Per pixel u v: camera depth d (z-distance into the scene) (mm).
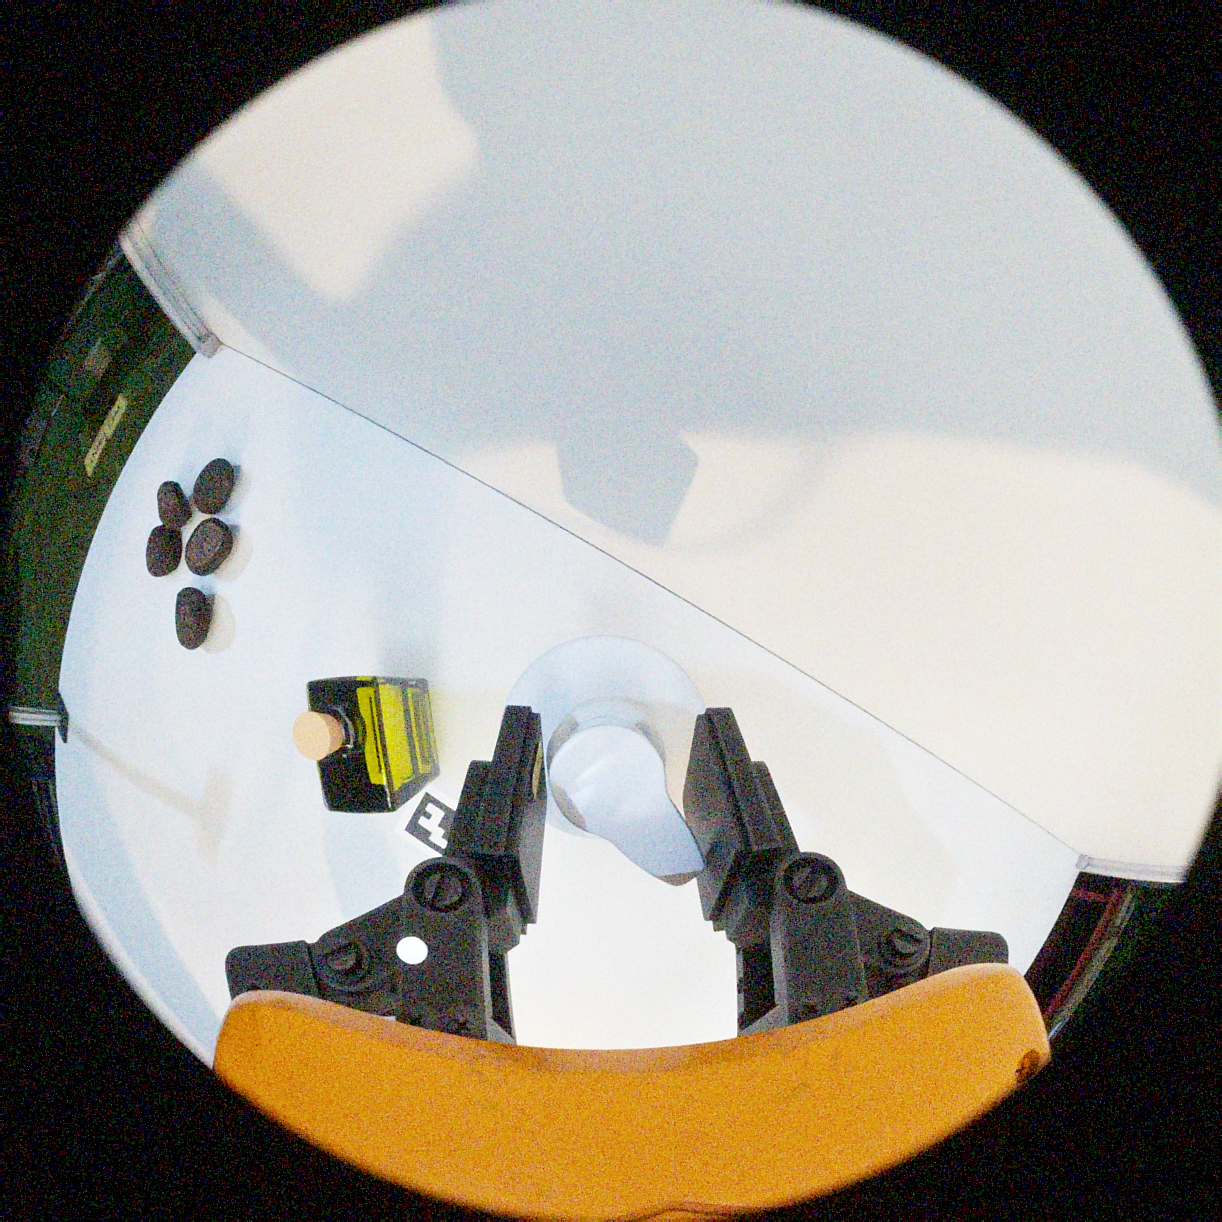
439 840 320
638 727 102
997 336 64
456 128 68
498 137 71
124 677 273
